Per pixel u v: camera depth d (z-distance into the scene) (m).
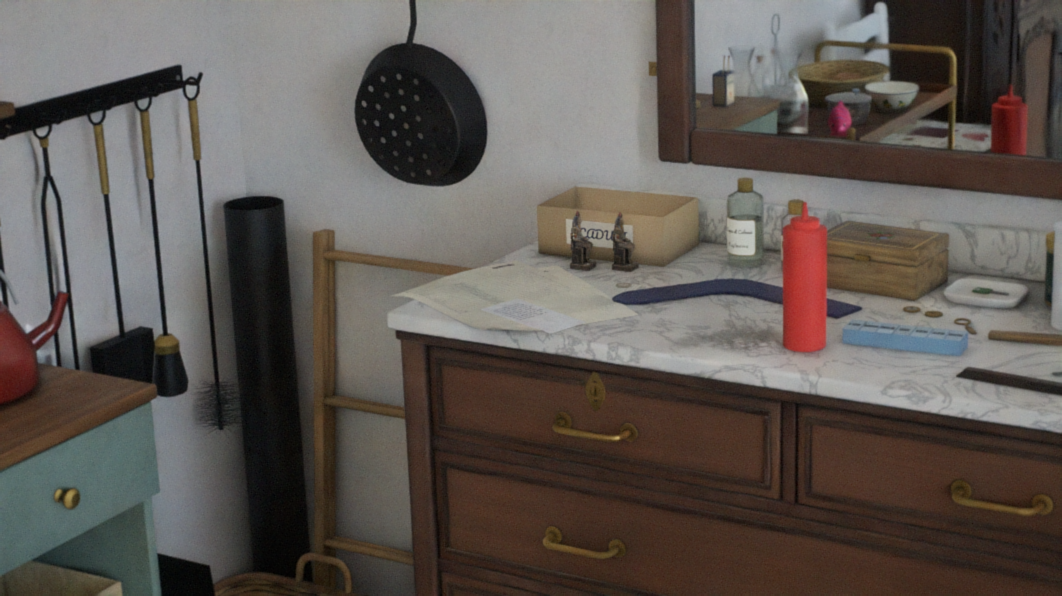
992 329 2.614
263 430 3.506
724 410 2.565
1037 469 2.365
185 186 3.409
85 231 3.211
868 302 2.746
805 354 2.545
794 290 2.531
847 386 2.442
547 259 3.008
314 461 3.534
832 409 2.491
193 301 3.464
